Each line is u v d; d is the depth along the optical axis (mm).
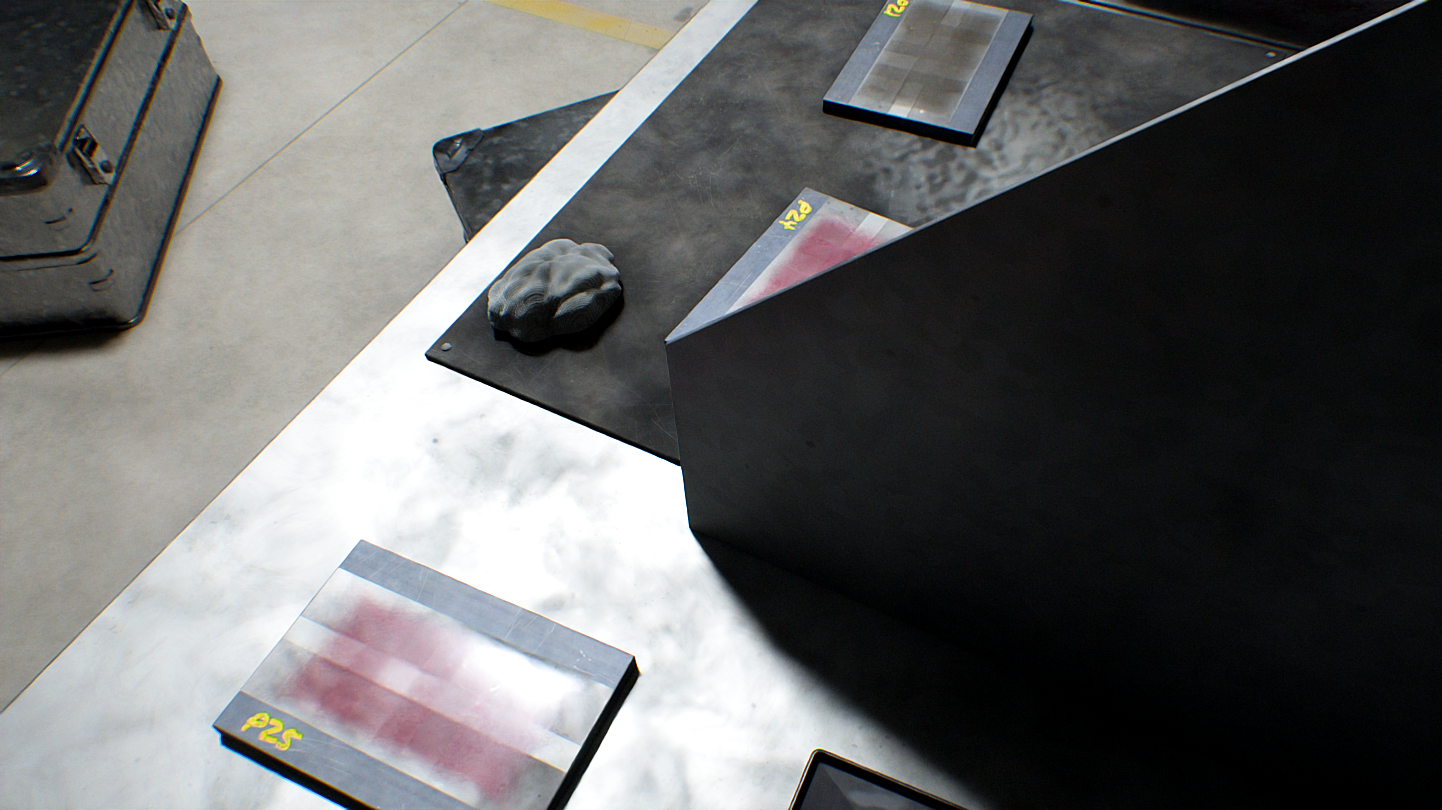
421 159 2199
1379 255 262
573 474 575
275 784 474
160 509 1673
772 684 496
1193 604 396
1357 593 351
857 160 725
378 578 527
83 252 1781
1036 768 468
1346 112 241
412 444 591
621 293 653
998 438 381
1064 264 311
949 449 400
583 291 618
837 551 495
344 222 2084
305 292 1966
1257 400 313
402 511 563
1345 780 431
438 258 2011
